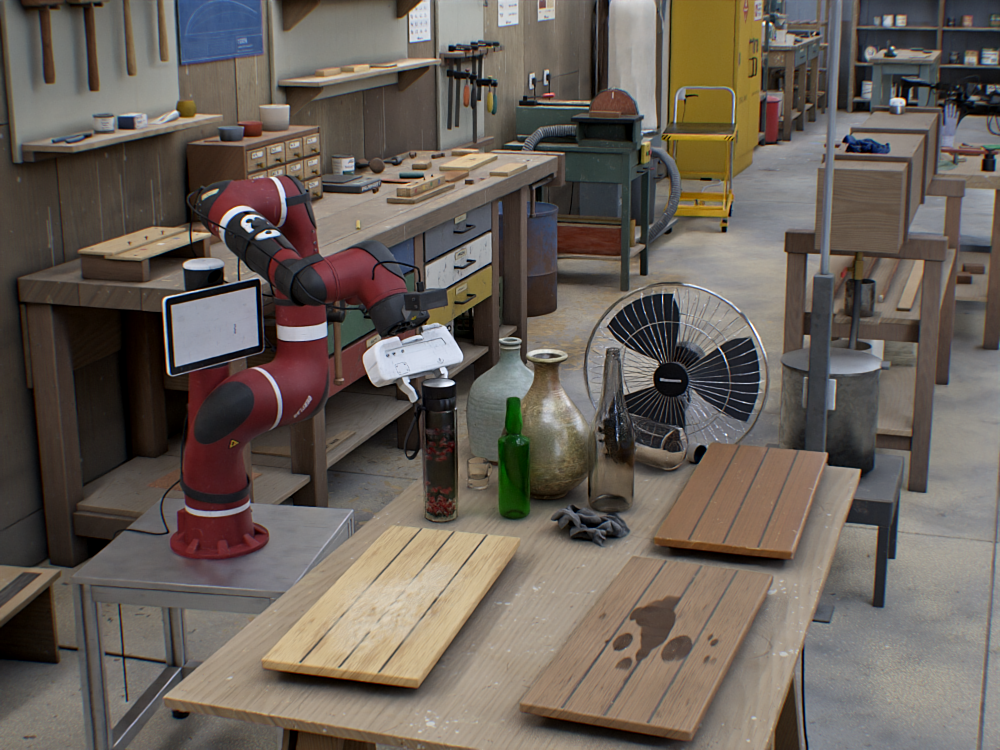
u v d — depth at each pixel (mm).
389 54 6721
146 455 4956
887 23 16900
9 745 3531
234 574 3104
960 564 4542
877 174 4640
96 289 4249
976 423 5895
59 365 4400
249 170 5124
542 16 8834
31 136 4333
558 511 2769
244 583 3059
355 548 2725
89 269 4299
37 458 4522
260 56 5636
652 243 9568
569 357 6885
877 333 5121
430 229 5530
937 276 4946
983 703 3712
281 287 2832
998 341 6960
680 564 2546
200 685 2216
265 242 2878
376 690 2199
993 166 6859
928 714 3650
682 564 2546
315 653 2230
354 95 6456
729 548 2630
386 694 2187
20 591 3766
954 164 7029
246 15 5501
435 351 2850
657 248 9406
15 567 3914
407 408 5518
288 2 5707
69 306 4572
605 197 9259
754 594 2425
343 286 2806
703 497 2857
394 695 2184
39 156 4311
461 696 2180
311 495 4794
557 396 2917
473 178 6172
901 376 5732
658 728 2016
